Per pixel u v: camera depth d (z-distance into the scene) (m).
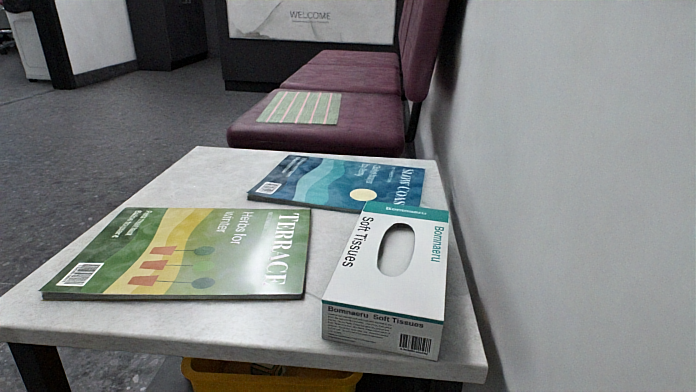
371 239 0.510
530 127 0.452
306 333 0.437
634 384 0.250
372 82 1.621
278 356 0.423
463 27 0.913
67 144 2.224
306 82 1.578
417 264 0.466
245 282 0.496
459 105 0.895
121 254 0.539
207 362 0.694
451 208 0.908
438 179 0.813
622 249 0.270
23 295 0.477
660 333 0.230
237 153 0.905
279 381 0.602
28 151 2.114
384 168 0.833
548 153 0.399
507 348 0.480
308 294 0.493
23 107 2.829
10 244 1.372
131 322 0.443
